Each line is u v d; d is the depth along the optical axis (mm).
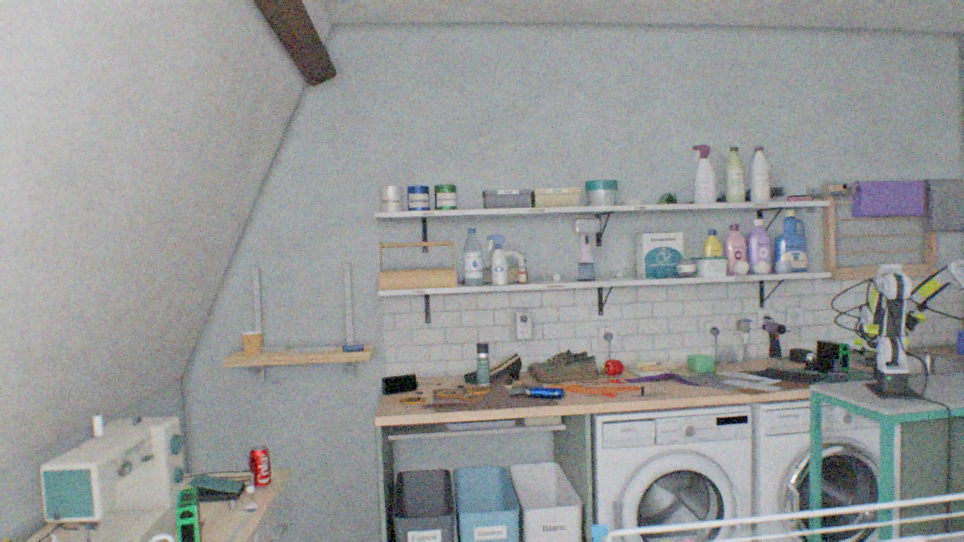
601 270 2914
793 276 2743
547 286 2639
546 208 2629
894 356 2076
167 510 1588
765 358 3005
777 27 2962
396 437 2589
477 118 2839
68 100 1217
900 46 3027
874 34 3012
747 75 2954
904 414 1899
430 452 2864
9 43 1001
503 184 2859
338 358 2600
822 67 2990
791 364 2837
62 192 1325
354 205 2799
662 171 2928
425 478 2781
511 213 2617
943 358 2817
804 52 2979
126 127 1473
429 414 2207
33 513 1639
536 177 2873
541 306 2892
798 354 2855
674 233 2823
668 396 2333
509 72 2847
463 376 2859
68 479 1300
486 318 2868
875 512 2362
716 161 2952
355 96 2785
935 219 2706
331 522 2831
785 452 2361
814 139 2996
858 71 3009
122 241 1690
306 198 2778
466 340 2863
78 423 1869
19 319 1353
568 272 2900
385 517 2253
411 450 2856
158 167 1722
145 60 1432
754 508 2410
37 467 1672
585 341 2916
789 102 2979
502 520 2316
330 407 2815
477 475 2803
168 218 1927
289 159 2766
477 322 2865
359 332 2818
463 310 2859
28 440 1601
